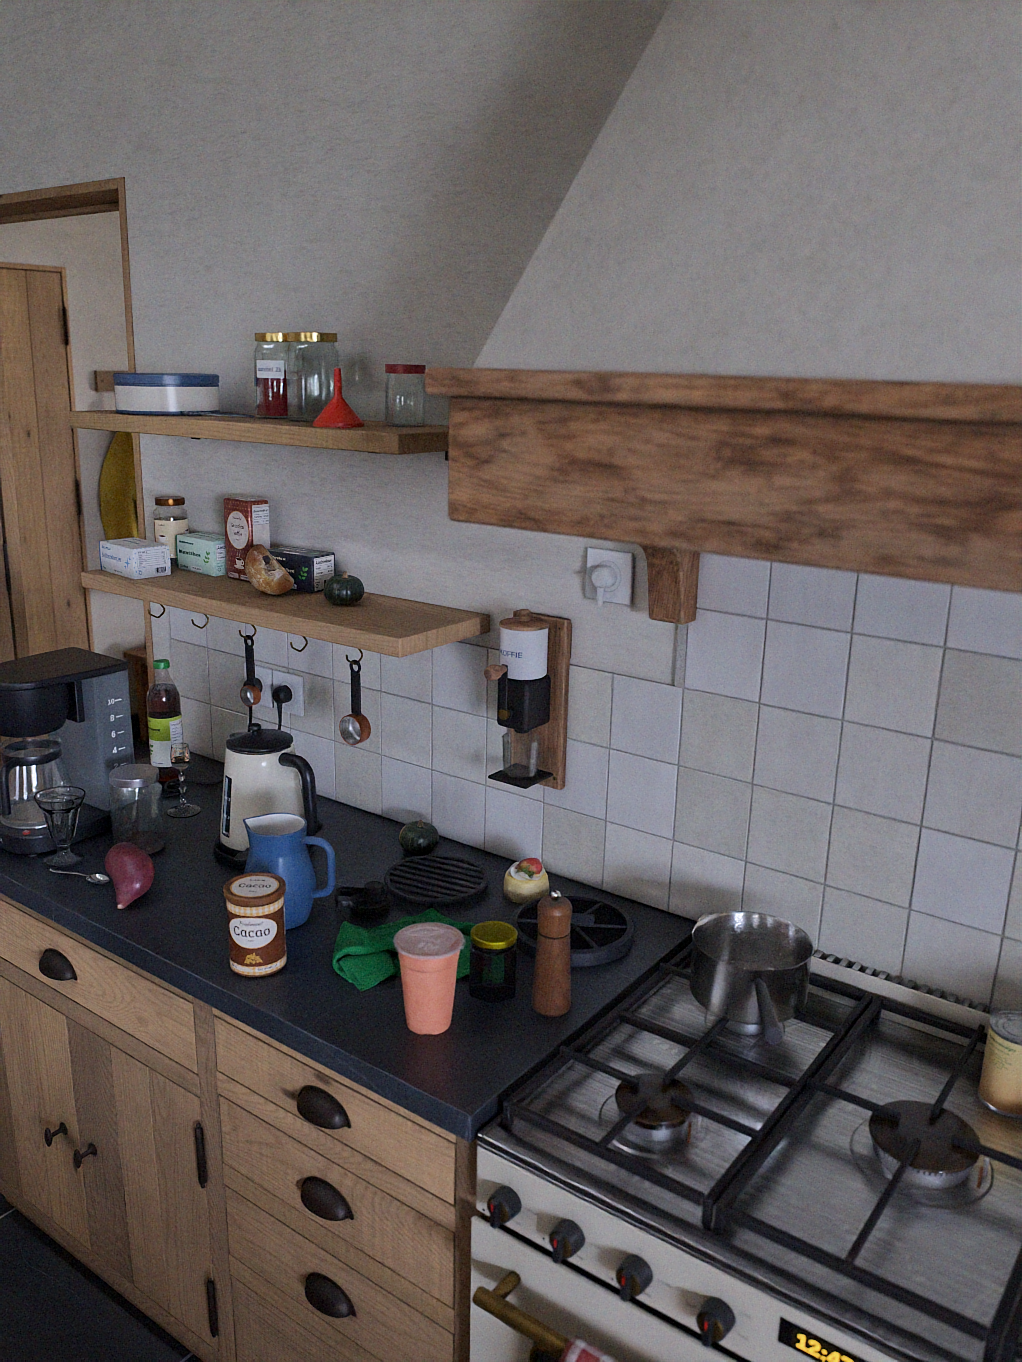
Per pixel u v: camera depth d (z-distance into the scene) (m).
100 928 1.757
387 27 1.826
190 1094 1.753
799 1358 1.124
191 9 2.081
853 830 1.619
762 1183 1.284
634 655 1.793
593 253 1.161
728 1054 1.462
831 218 1.019
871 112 1.013
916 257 0.969
